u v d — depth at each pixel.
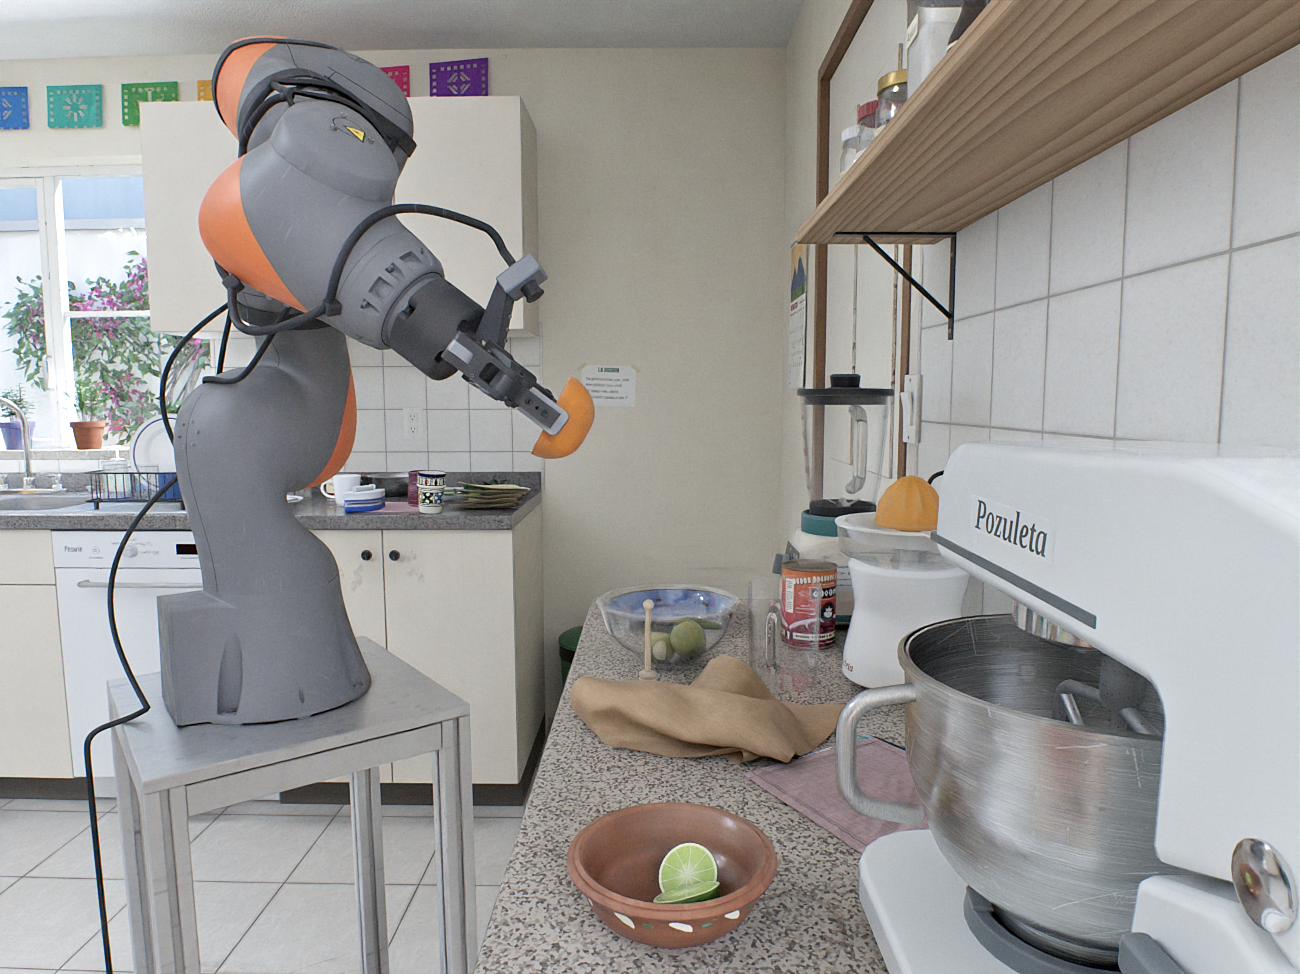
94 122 2.808
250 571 1.035
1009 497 0.423
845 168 1.982
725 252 2.863
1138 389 0.743
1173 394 0.691
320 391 1.083
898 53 1.538
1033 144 0.779
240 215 0.654
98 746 2.440
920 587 0.905
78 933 1.893
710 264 2.868
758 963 0.496
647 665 0.950
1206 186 0.645
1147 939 0.285
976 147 0.790
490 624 2.397
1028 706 0.559
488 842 2.319
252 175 0.650
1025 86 0.632
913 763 0.461
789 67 2.728
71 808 2.484
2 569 2.388
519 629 2.477
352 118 0.690
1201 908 0.267
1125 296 0.763
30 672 2.421
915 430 1.368
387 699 1.113
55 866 2.169
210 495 1.005
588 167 2.834
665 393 2.917
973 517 0.471
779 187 2.839
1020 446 0.422
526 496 2.793
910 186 0.940
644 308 2.885
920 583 0.903
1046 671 0.557
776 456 2.939
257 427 1.010
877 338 1.702
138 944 1.198
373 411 2.925
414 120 2.503
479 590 2.387
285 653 1.049
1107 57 0.575
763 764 0.770
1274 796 0.237
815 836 0.642
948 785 0.424
